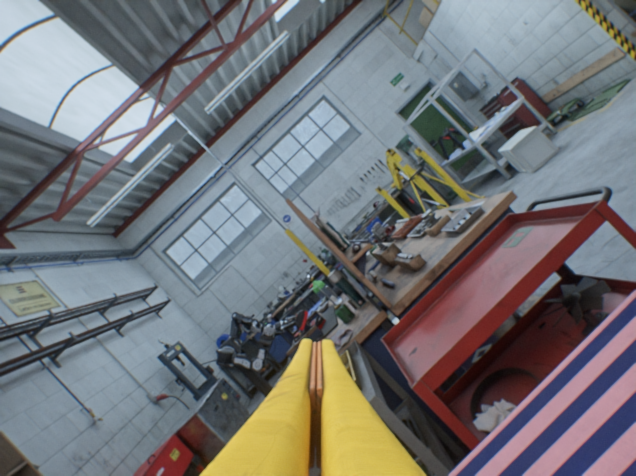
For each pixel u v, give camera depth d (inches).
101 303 199.53
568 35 187.28
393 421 39.29
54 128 187.59
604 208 36.73
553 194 138.48
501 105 235.43
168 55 189.28
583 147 153.60
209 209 305.37
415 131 303.03
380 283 77.05
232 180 303.01
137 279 277.52
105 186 239.33
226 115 300.53
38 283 188.07
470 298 46.53
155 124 189.62
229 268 301.39
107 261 262.72
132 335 217.90
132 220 302.41
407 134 285.18
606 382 21.82
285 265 301.19
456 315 45.78
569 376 24.25
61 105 184.62
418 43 304.68
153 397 187.08
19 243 200.89
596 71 189.47
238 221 305.12
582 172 133.86
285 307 300.41
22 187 189.67
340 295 112.87
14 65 153.37
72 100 190.00
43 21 144.07
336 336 71.25
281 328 84.25
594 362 23.60
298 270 301.04
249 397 273.94
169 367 201.18
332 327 82.76
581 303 43.53
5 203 189.36
